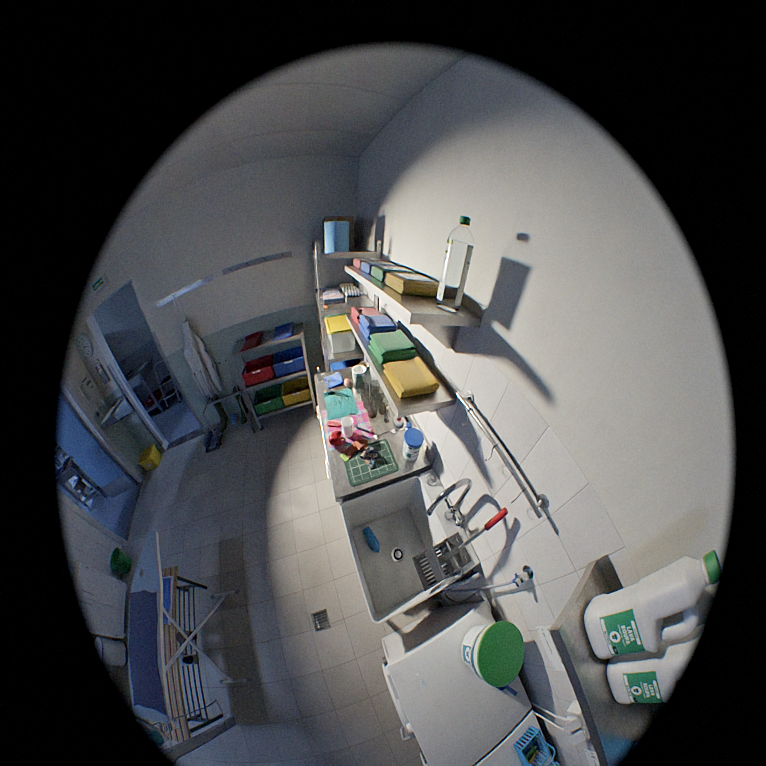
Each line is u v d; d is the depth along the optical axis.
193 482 1.668
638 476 0.217
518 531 0.610
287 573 1.427
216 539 1.413
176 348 1.246
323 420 1.233
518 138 0.165
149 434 1.485
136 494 1.290
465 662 0.592
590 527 0.344
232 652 0.923
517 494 0.596
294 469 2.018
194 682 0.568
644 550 0.194
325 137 0.584
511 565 0.659
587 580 0.293
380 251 1.105
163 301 0.870
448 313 0.528
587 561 0.350
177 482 1.603
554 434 0.428
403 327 1.119
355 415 1.290
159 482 1.516
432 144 0.385
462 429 0.830
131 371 1.529
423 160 0.469
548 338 0.377
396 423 1.259
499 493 0.683
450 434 0.926
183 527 1.353
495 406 0.623
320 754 0.641
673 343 0.101
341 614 1.326
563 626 0.243
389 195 0.795
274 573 1.400
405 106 0.335
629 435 0.231
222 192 0.639
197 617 0.959
